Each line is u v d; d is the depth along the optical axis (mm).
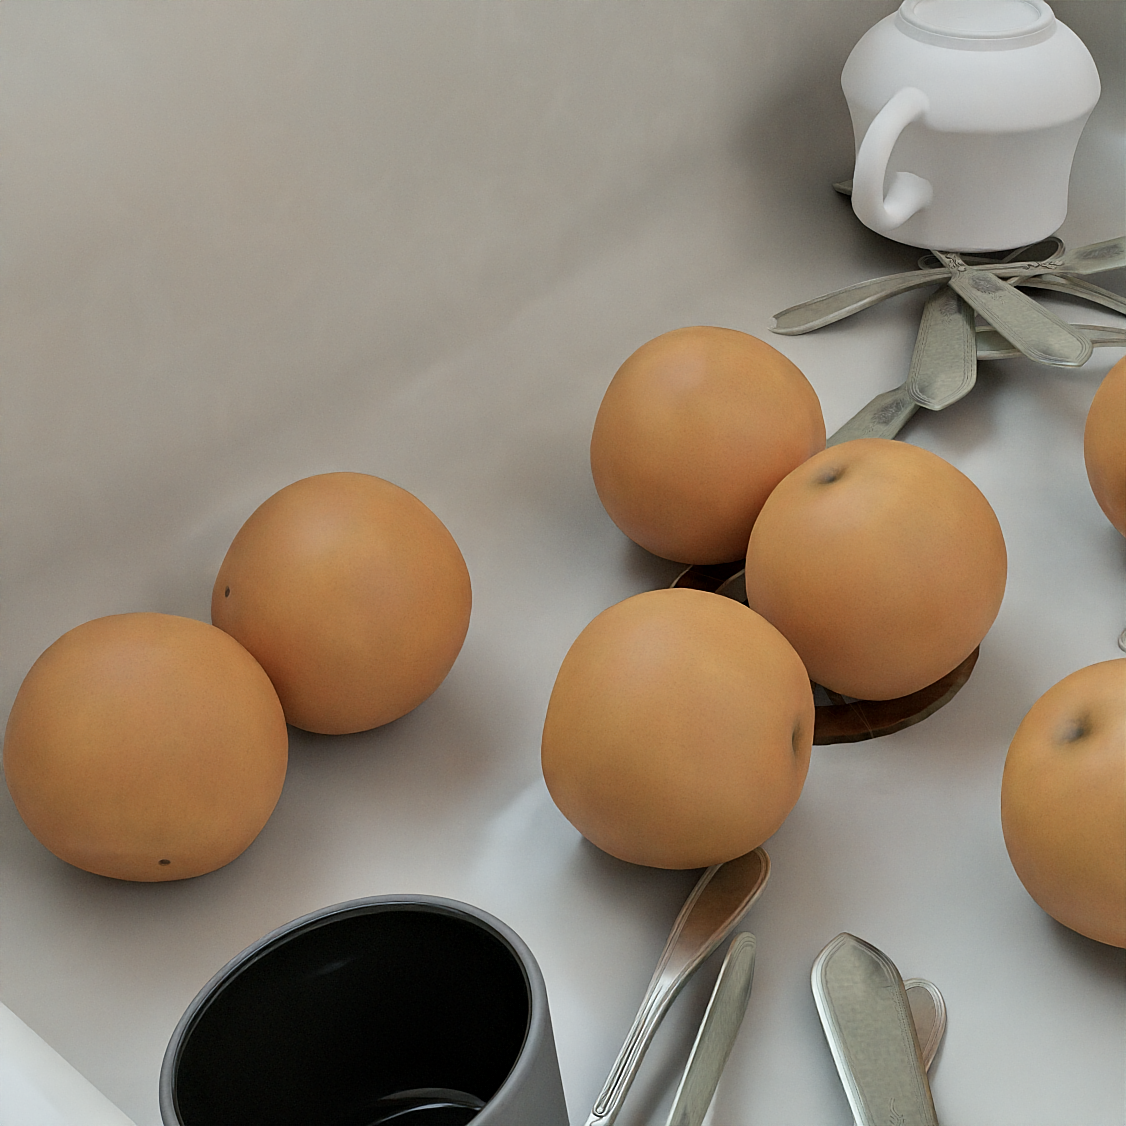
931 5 727
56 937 535
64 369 580
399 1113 477
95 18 541
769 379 595
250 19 579
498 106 666
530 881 542
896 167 718
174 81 568
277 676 551
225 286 612
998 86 691
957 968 513
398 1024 471
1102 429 599
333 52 606
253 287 620
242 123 592
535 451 678
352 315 656
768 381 594
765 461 589
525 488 664
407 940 459
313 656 544
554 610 621
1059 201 731
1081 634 602
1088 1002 503
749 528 597
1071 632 603
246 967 450
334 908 457
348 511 551
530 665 604
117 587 620
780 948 522
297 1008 461
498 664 605
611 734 502
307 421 658
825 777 565
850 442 576
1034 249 743
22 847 560
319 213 628
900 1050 486
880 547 544
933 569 546
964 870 537
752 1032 503
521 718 589
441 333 688
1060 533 636
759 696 505
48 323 570
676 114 735
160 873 526
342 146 623
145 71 560
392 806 565
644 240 743
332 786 572
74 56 541
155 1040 509
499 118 669
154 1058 505
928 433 677
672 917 531
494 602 625
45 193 552
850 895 533
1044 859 490
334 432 665
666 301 737
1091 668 505
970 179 708
